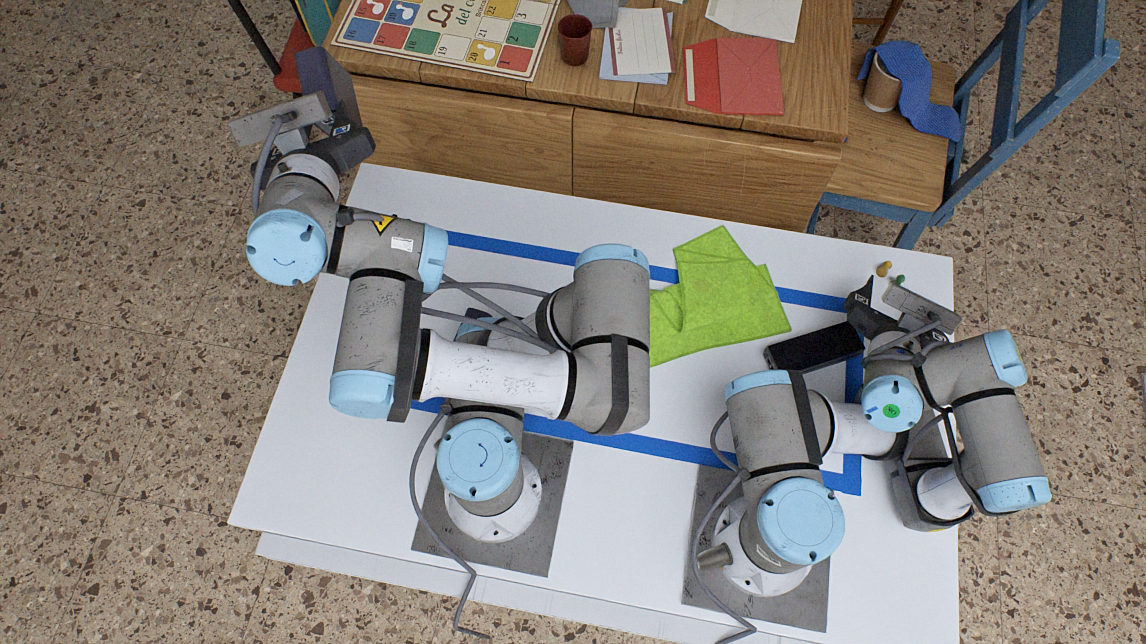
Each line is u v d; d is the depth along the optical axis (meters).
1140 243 1.987
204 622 1.602
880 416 0.819
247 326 1.888
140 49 2.265
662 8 1.307
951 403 0.797
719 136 1.238
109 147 2.115
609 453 1.034
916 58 1.510
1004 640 1.588
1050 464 1.743
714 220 1.189
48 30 2.297
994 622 1.603
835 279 1.145
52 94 2.194
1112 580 1.638
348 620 1.604
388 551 0.980
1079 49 1.148
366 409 0.611
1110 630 1.596
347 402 0.596
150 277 1.945
